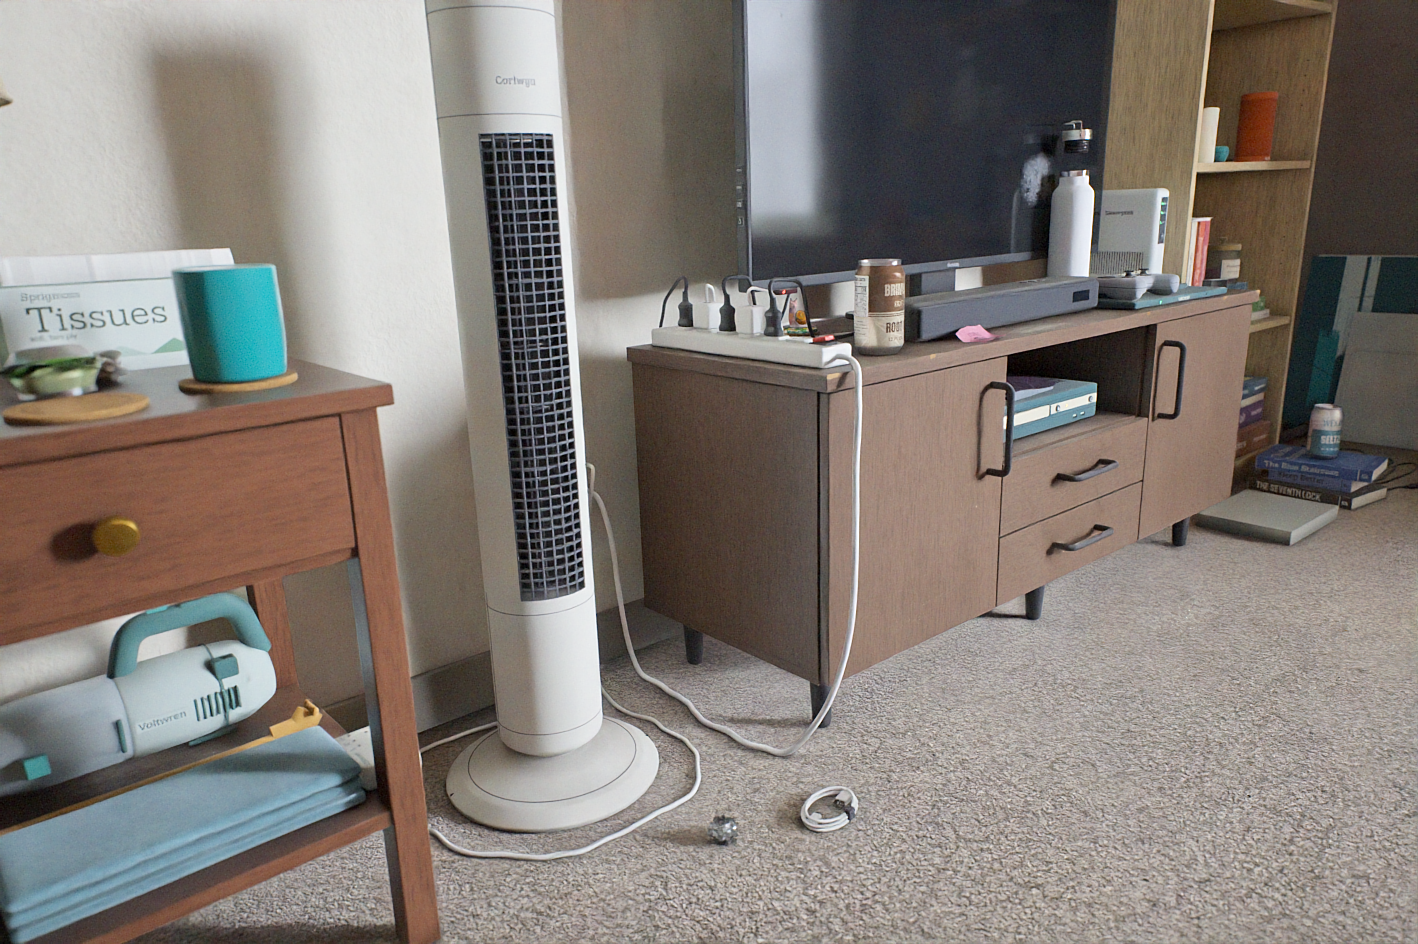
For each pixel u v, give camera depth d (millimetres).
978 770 1313
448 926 1063
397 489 1376
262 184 1196
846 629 1327
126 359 1003
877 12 1508
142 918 848
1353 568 1953
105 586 775
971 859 1140
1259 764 1310
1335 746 1347
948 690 1525
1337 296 2951
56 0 1041
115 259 1027
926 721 1438
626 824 1224
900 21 1543
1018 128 1789
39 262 988
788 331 1450
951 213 1711
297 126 1209
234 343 859
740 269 1447
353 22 1230
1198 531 2186
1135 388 1771
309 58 1205
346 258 1275
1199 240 2176
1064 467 1616
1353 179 2930
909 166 1619
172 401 829
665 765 1348
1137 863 1126
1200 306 1807
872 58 1519
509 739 1273
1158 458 1826
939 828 1197
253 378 876
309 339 1263
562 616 1223
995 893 1084
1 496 722
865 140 1542
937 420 1372
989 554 1520
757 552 1378
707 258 1656
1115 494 1745
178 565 806
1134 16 2046
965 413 1412
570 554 1213
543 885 1121
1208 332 1861
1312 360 2999
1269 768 1300
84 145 1077
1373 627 1696
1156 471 1830
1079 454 1639
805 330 1445
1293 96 2388
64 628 771
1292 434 2838
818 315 1852
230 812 917
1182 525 2082
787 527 1321
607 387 1573
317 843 937
